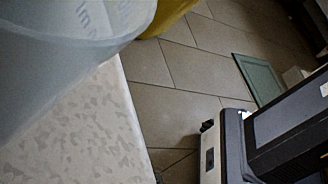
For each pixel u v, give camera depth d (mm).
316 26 3559
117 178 125
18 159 107
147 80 1687
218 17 2531
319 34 3528
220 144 1460
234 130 1478
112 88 147
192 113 1761
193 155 1602
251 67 2410
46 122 120
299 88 1283
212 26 2398
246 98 2161
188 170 1532
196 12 2366
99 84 144
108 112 139
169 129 1598
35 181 107
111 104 142
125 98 149
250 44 2617
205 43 2216
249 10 2967
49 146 116
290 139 1200
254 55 2556
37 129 116
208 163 1460
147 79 1691
